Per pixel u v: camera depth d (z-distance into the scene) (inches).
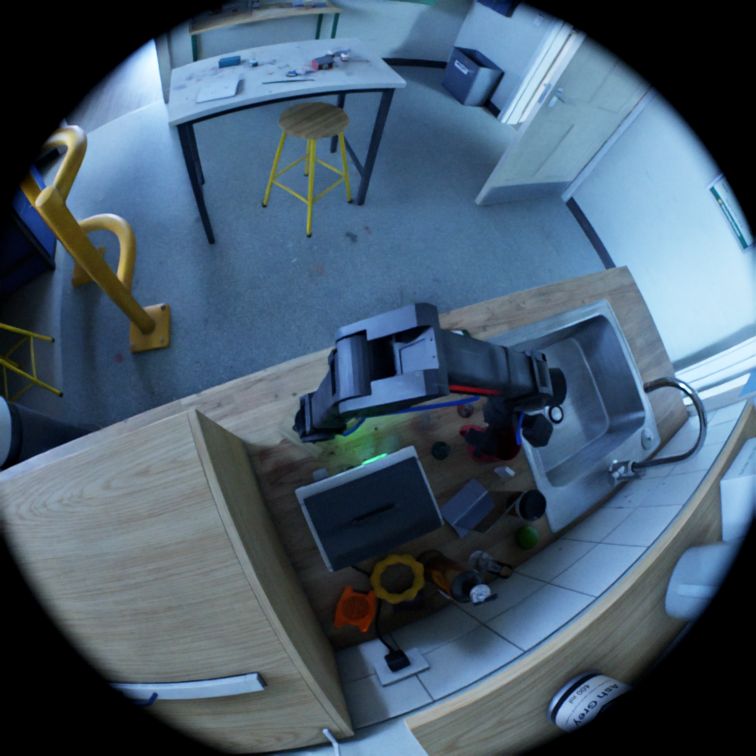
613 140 65.00
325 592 25.68
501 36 74.18
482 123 98.34
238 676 12.17
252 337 66.25
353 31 81.32
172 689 10.45
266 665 12.54
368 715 14.05
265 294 68.85
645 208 67.22
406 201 81.01
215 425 18.73
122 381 59.27
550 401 21.39
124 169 71.43
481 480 30.27
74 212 65.64
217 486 14.58
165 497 13.95
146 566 12.81
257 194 74.86
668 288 70.14
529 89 84.23
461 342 14.36
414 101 95.55
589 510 31.32
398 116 91.23
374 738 11.85
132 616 11.78
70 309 60.00
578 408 41.68
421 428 30.56
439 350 13.05
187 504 14.09
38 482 12.30
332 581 26.04
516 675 7.77
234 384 28.78
